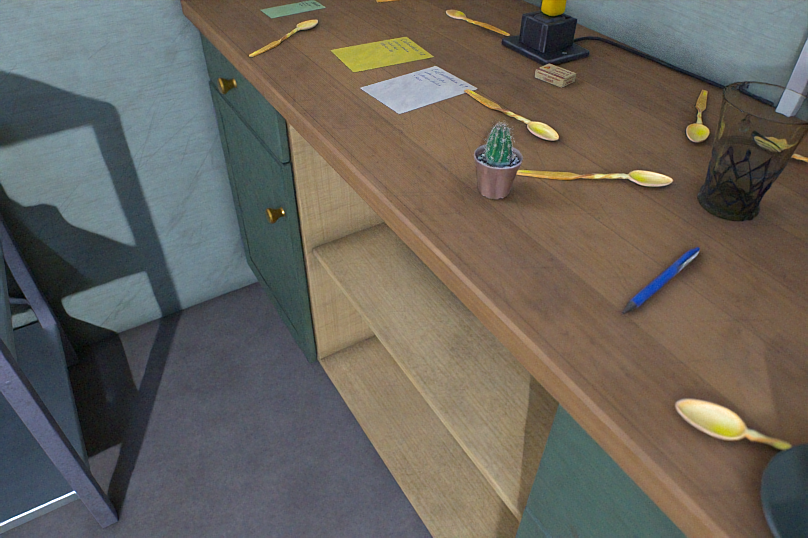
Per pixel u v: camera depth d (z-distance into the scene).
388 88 0.897
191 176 1.510
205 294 1.757
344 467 1.361
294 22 1.122
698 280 0.576
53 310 1.520
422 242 0.628
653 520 0.485
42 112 1.235
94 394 1.510
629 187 0.698
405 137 0.785
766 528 0.388
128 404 1.488
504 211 0.661
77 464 1.096
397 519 1.267
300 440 1.414
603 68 0.962
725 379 0.484
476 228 0.637
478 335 1.040
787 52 0.817
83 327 1.598
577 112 0.842
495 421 0.907
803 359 0.499
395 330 1.049
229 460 1.372
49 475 1.165
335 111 0.842
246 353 1.617
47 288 1.476
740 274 0.582
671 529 0.468
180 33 1.292
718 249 0.612
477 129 0.803
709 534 0.395
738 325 0.530
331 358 1.454
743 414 0.458
